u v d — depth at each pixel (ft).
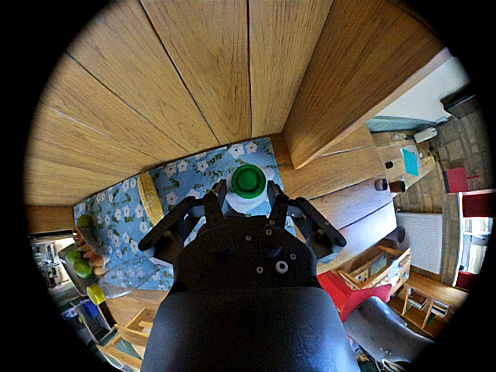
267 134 1.007
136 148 0.603
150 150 0.692
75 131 0.227
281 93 0.567
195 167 0.951
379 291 0.961
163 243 0.181
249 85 0.479
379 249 3.722
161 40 0.179
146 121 0.457
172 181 0.926
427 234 2.040
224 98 0.517
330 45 0.250
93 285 0.246
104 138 0.385
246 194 0.383
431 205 2.056
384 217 0.953
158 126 0.528
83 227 0.637
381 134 1.684
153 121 0.479
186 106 0.484
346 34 0.178
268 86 0.504
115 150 0.511
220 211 0.241
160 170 0.935
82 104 0.174
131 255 0.799
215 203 0.291
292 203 0.342
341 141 1.047
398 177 1.572
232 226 0.229
